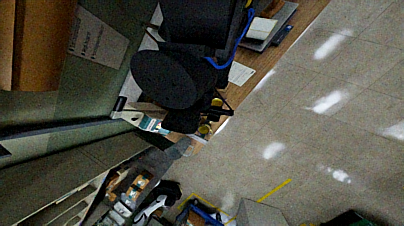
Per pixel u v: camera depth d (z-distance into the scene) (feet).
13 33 0.476
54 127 1.206
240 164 4.801
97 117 1.710
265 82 4.005
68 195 1.409
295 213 4.505
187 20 0.226
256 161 4.585
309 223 4.419
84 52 1.070
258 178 4.685
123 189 3.158
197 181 5.589
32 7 0.481
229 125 4.642
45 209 1.315
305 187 4.233
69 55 1.013
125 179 3.057
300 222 4.511
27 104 1.001
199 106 0.492
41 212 1.282
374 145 3.469
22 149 1.195
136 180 2.652
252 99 4.223
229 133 4.701
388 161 3.441
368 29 3.085
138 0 1.160
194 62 0.203
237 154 4.762
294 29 1.412
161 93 0.239
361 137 3.523
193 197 5.836
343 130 3.619
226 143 4.815
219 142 4.898
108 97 1.635
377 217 3.764
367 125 3.434
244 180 4.876
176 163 5.765
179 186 5.832
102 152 1.815
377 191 3.644
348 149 3.667
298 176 4.235
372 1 2.978
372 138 3.456
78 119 1.484
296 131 3.997
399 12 2.882
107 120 1.765
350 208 3.939
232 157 4.849
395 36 2.971
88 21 0.957
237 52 1.637
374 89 3.255
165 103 0.275
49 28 0.558
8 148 1.096
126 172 2.876
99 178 1.648
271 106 4.083
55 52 0.636
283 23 1.327
